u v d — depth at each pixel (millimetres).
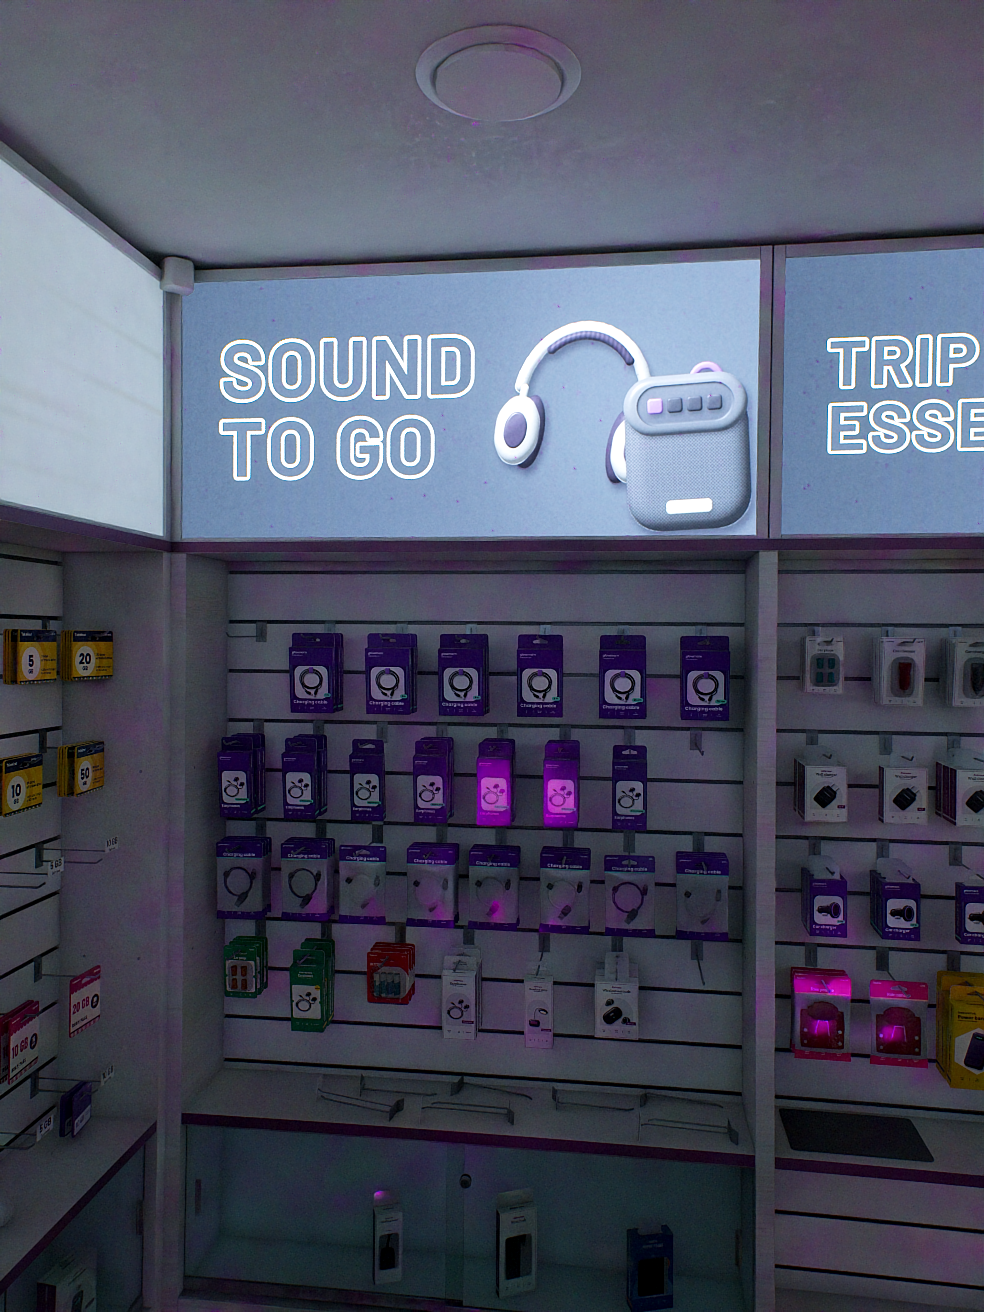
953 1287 2148
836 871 2044
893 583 2152
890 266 1944
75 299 1780
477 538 2047
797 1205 2188
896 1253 2162
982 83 1431
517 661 2116
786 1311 2120
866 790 2162
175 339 2129
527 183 1733
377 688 2165
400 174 1705
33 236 1658
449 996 2142
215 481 2128
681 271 1996
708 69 1392
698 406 1993
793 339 1968
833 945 2185
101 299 1867
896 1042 2034
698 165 1667
